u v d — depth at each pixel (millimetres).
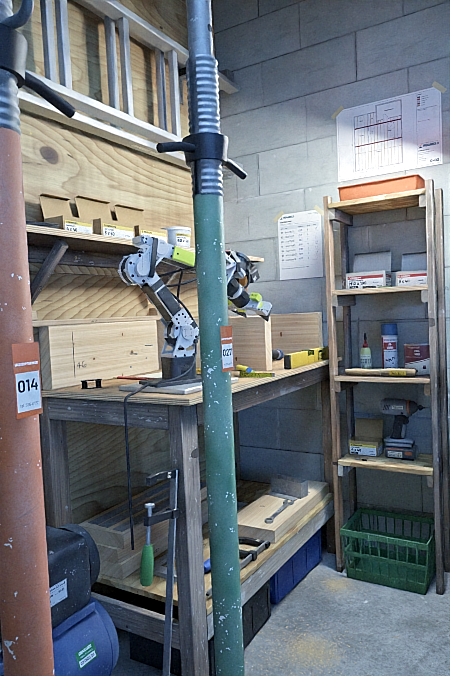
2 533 646
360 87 2215
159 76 2100
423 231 2125
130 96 1845
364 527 2336
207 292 1035
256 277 1746
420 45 2086
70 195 1772
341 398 2349
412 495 2219
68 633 1310
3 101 626
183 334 1534
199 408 1427
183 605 1396
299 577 2085
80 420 1551
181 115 2316
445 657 1615
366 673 1560
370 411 2286
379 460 2107
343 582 2078
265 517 1949
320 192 2335
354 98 2231
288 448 2502
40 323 1596
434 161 2086
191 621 1386
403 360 2200
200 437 2411
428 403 2160
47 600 676
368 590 2012
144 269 1460
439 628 1759
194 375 1556
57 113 1637
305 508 2072
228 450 1056
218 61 2554
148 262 1470
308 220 2372
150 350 2032
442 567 1961
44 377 1646
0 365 633
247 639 1705
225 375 1050
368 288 2020
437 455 1931
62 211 1677
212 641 1512
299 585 2070
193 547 1395
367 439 2248
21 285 644
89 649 1318
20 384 640
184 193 2328
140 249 1533
